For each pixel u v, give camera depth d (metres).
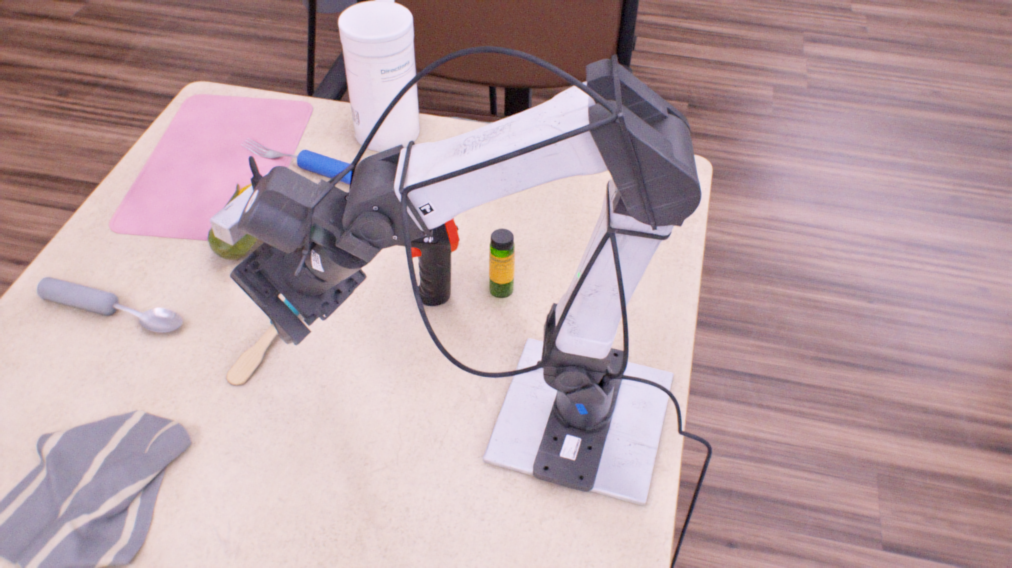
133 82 2.797
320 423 1.015
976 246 2.313
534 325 1.124
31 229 2.314
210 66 2.866
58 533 0.883
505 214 1.272
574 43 1.736
